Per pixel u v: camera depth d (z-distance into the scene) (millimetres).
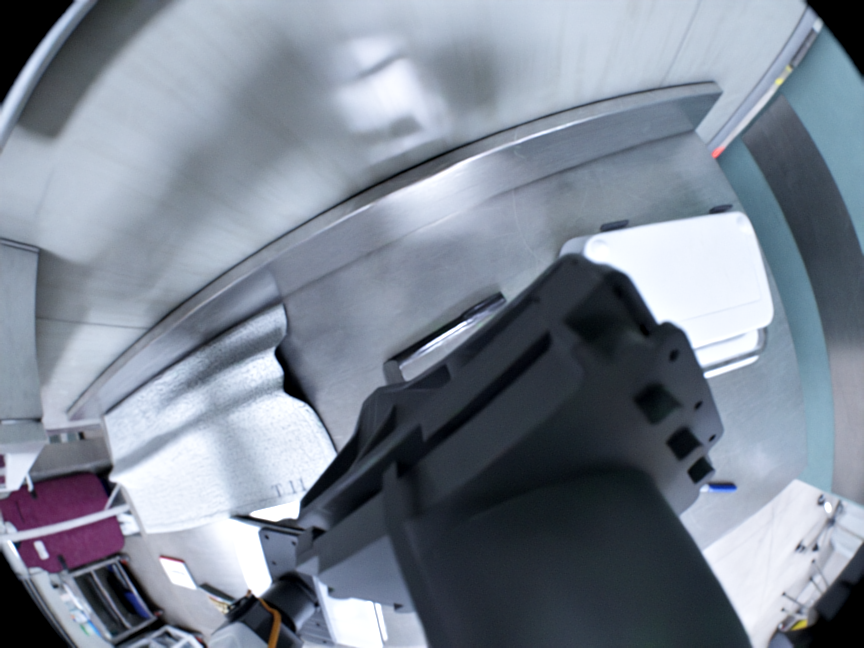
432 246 352
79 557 735
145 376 390
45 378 233
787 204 320
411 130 222
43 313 157
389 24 126
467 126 239
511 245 339
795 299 375
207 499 379
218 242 246
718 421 65
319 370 364
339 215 273
